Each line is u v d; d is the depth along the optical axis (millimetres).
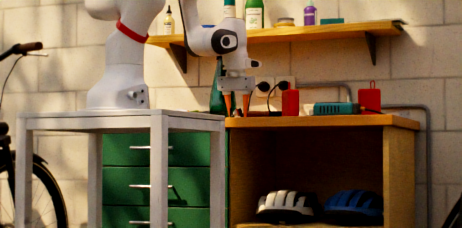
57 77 3697
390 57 3128
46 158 3697
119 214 2952
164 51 3497
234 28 2764
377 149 3099
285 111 2803
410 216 2951
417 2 3099
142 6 2287
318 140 3188
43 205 3690
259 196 3069
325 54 3226
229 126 2792
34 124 2246
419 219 3055
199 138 2847
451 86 3036
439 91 3051
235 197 2847
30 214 2266
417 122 3011
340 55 3203
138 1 2285
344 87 3176
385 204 2607
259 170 3074
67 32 3689
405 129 2894
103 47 3613
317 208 3131
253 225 2784
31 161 2275
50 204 3676
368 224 2797
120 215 2950
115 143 2973
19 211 2250
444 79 3047
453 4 3048
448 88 3040
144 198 2917
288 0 3296
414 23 3100
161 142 2076
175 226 2865
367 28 2986
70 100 3664
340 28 3025
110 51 2317
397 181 2738
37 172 3393
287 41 3280
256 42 3309
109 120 2146
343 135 3152
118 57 2305
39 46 2907
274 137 3240
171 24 3366
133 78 2300
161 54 3502
